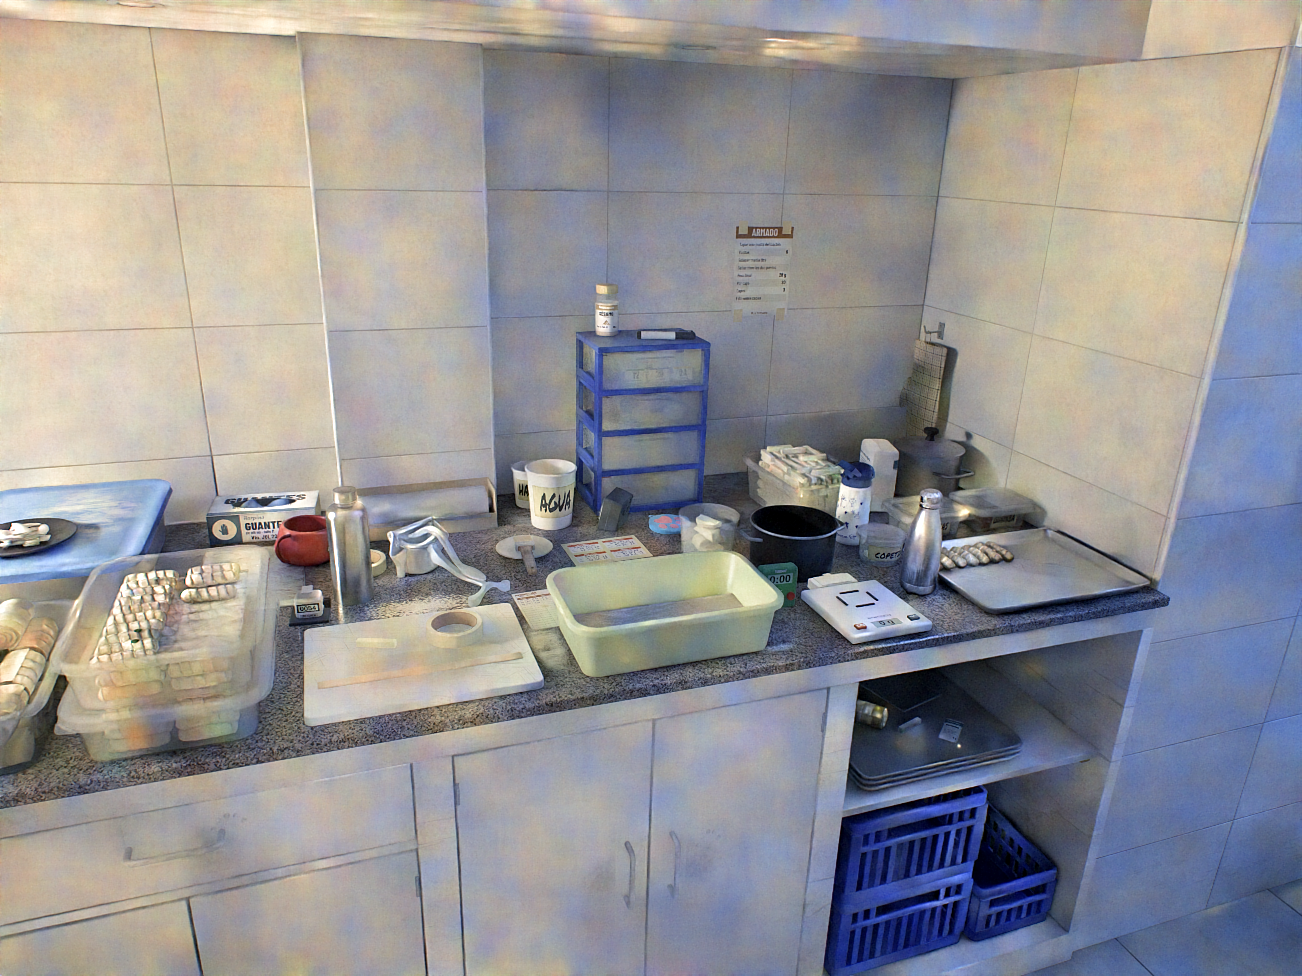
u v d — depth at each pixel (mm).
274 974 1445
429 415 2039
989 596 1798
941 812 1923
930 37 1600
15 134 1700
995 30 1640
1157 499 1839
